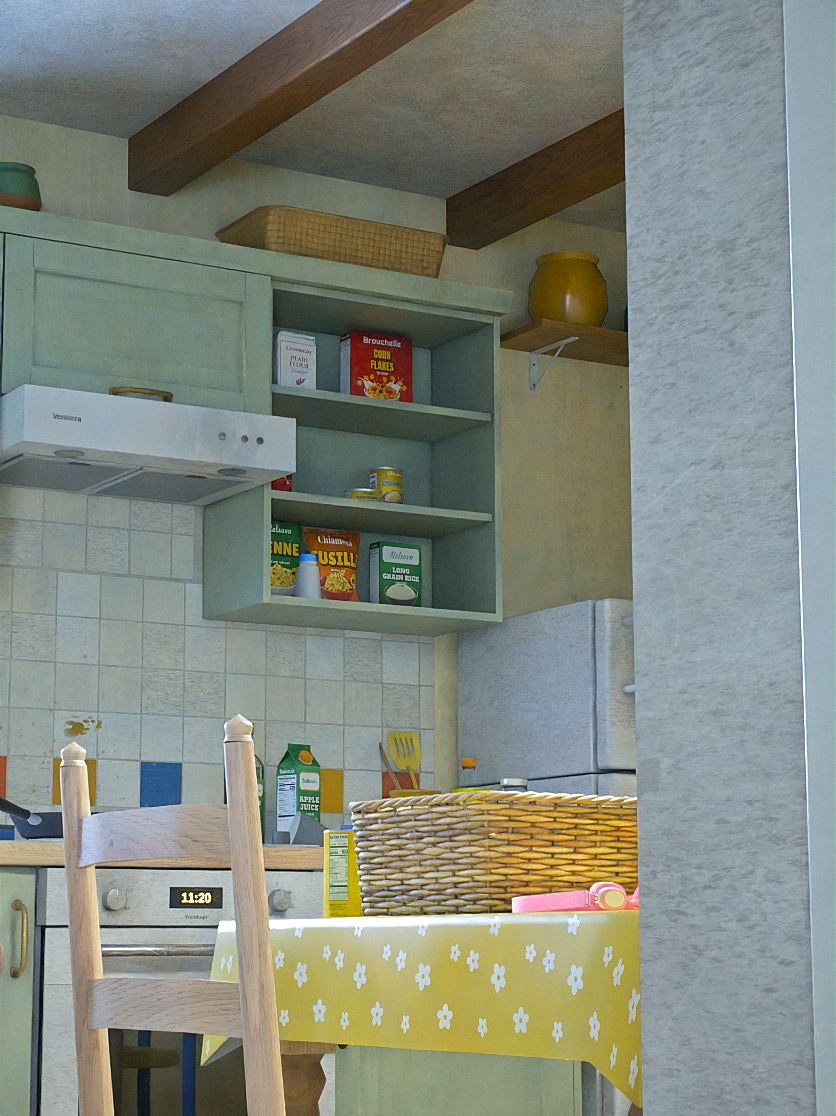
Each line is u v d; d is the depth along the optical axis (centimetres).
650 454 113.3
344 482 535.0
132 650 503.6
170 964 431.4
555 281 557.0
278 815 494.1
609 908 225.8
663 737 110.5
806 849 101.2
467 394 536.7
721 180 110.3
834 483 99.7
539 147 528.1
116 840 227.1
